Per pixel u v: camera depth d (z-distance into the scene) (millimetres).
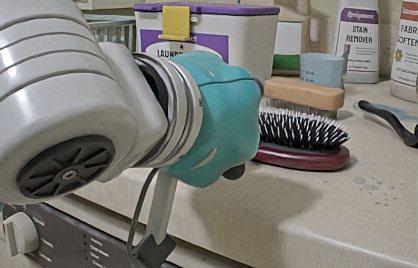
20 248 547
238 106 261
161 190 281
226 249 345
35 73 156
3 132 149
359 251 281
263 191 360
